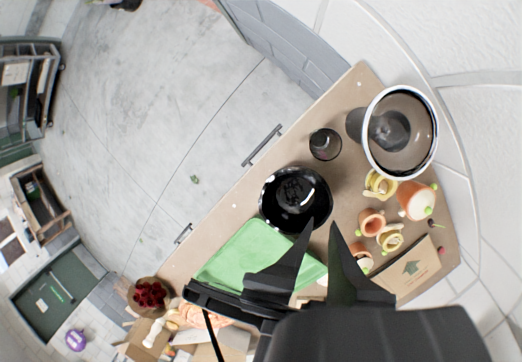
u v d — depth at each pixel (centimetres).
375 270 40.6
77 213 208.5
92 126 139.9
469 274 30.4
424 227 33.9
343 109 28.6
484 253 20.4
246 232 41.2
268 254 42.8
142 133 133.9
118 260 225.6
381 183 29.6
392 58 19.0
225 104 116.3
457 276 34.6
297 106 110.0
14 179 121.7
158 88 117.3
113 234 199.0
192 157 135.0
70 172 175.4
